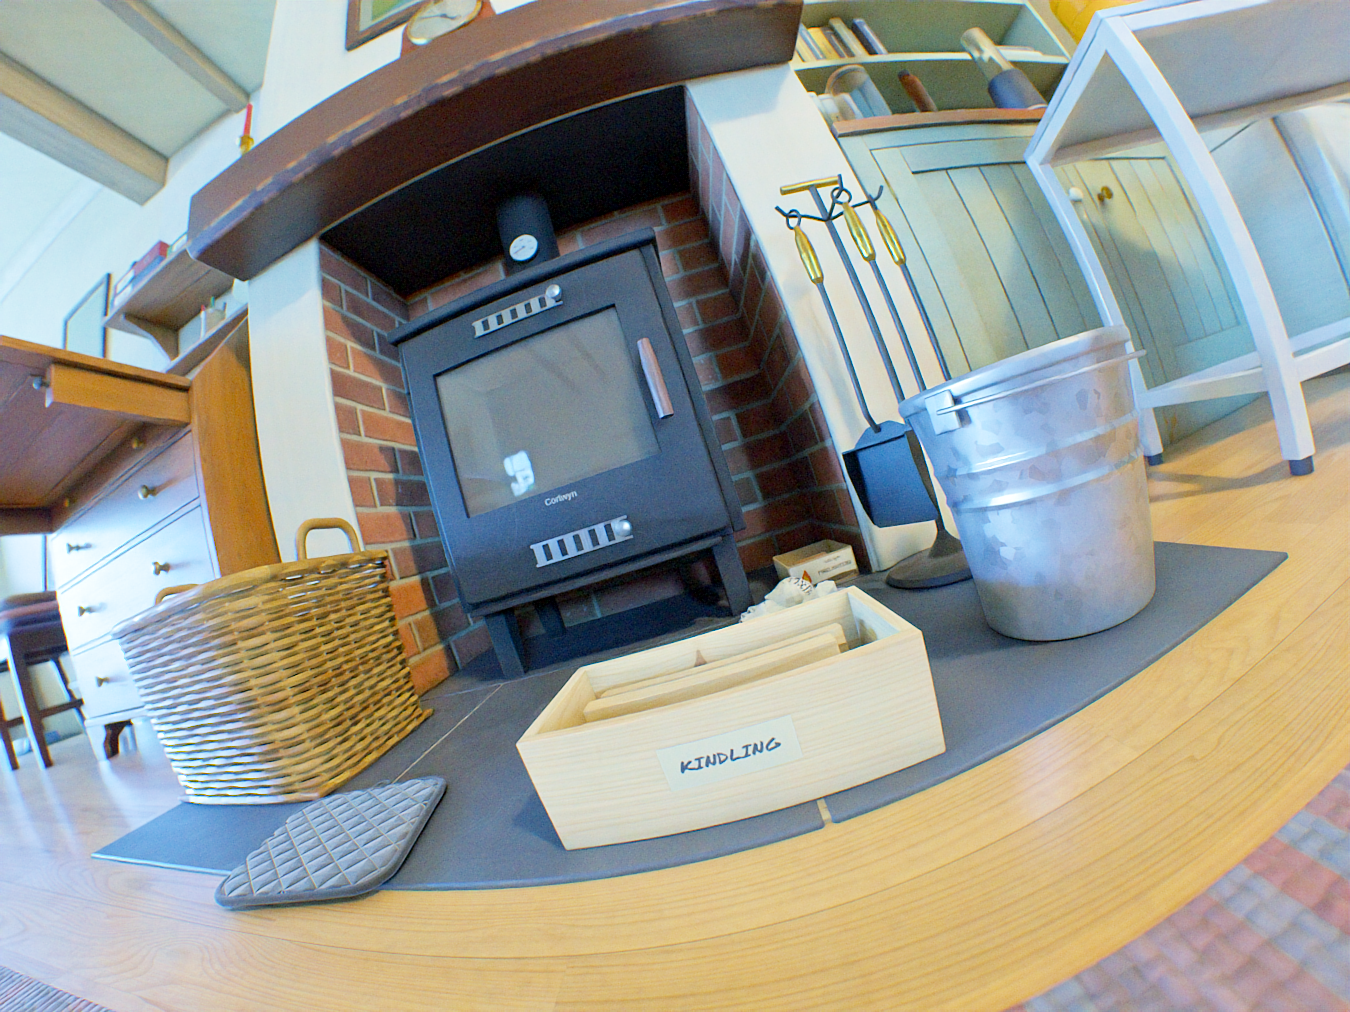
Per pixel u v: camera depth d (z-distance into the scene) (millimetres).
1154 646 230
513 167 858
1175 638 223
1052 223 738
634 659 391
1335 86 362
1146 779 148
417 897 226
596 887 223
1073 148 616
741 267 928
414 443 1050
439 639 912
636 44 635
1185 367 714
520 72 621
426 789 364
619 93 746
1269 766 108
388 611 621
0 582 1284
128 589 677
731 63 731
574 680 368
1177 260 727
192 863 248
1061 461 278
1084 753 189
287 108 795
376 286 1010
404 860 265
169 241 1255
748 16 617
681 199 1144
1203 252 722
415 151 701
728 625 716
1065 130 532
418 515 986
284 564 433
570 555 724
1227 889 79
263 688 383
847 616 380
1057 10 466
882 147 745
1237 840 93
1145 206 730
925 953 125
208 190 606
